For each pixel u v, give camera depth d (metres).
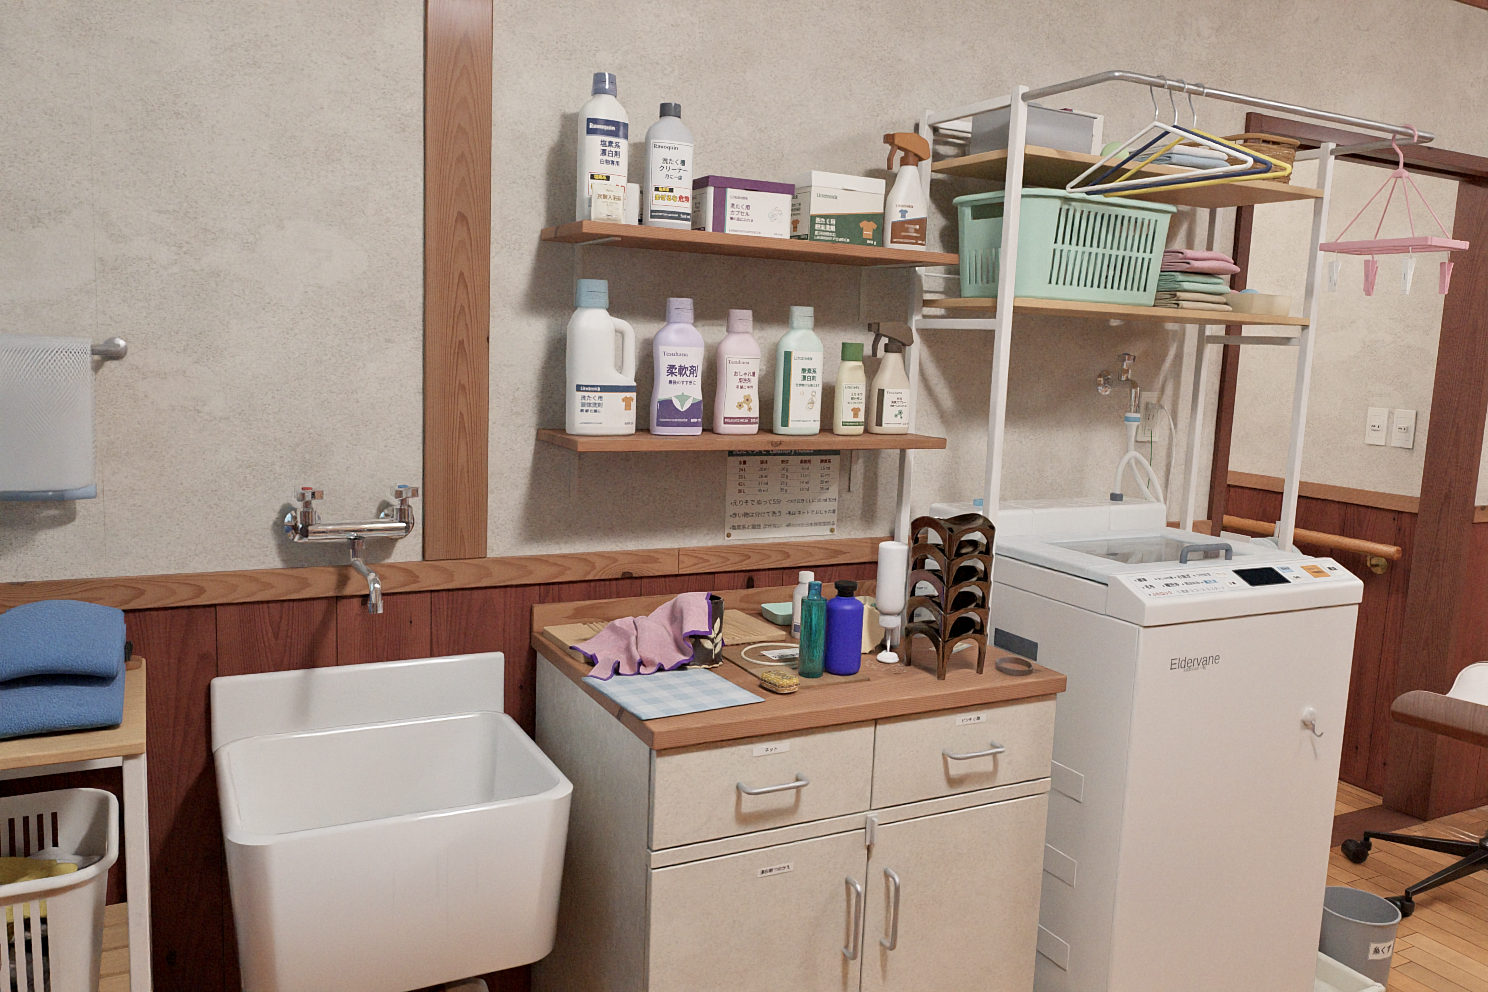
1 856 1.664
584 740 1.848
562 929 1.976
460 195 1.900
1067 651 2.028
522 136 1.946
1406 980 2.599
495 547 2.025
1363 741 3.759
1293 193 2.370
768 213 1.997
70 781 1.754
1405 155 3.022
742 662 1.906
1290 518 2.509
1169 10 2.585
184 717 1.817
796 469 2.291
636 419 2.117
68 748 1.393
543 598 2.072
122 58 1.661
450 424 1.945
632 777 1.665
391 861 1.562
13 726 1.395
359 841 1.534
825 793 1.737
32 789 1.731
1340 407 3.808
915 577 1.899
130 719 1.501
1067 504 2.448
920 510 2.454
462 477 1.968
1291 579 2.064
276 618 1.861
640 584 2.159
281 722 1.866
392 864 1.563
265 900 1.495
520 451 2.022
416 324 1.907
